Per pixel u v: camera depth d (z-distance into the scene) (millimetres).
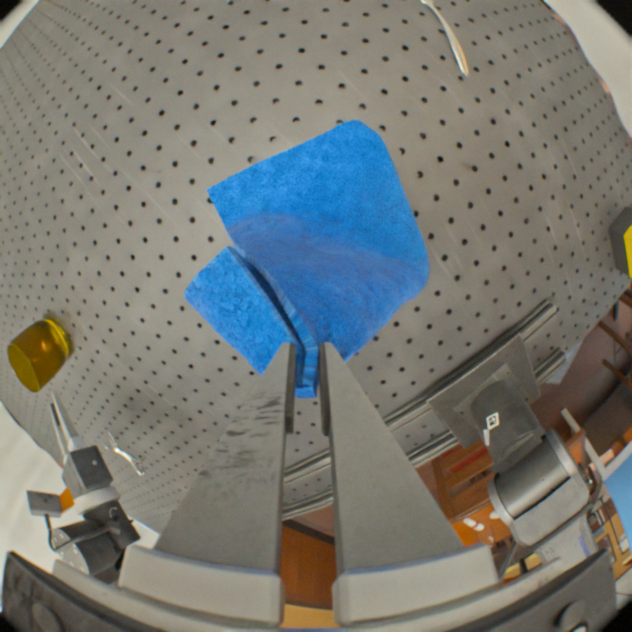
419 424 347
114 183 229
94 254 262
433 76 178
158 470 429
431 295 271
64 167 215
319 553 2068
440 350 298
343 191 225
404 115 207
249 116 206
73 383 352
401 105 195
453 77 175
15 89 137
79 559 131
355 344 123
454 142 206
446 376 313
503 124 189
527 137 190
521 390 285
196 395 338
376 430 66
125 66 169
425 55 168
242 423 67
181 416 357
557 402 1538
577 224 224
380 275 174
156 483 454
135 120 201
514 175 211
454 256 253
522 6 96
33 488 387
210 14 150
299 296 116
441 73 175
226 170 227
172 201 240
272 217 226
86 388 353
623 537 1259
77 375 343
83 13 104
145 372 328
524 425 214
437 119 198
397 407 334
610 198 196
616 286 246
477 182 220
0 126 161
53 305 292
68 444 231
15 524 265
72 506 189
